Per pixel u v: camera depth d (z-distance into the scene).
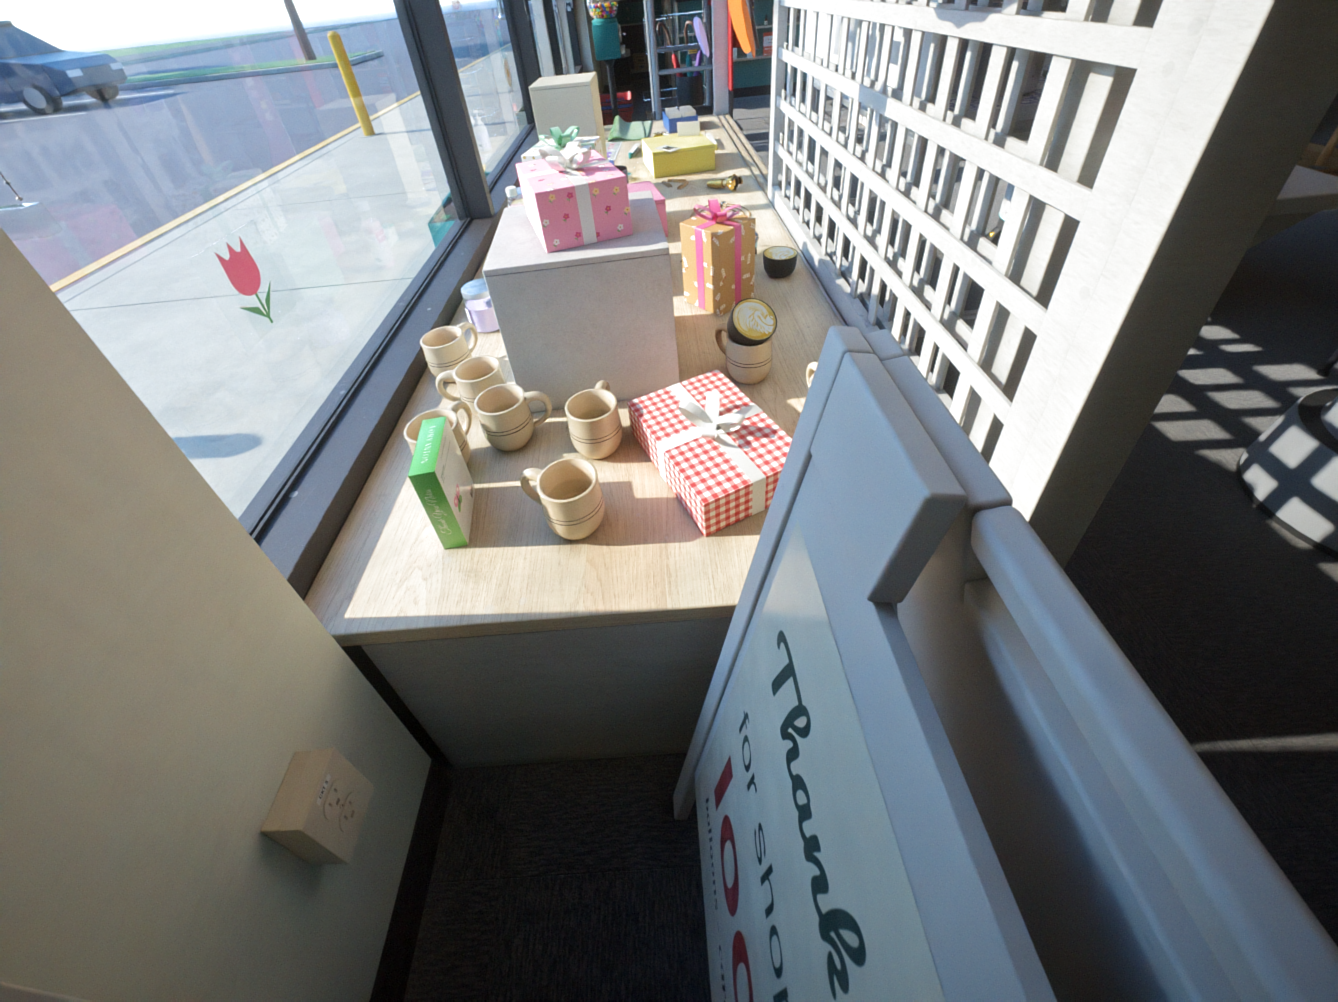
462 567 0.780
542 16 2.790
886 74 0.927
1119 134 0.464
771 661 0.476
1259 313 1.858
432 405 1.098
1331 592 1.086
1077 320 0.530
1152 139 0.434
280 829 0.542
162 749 0.452
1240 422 1.469
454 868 0.862
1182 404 1.543
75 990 0.376
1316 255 2.131
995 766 0.348
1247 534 1.203
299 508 0.839
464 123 1.685
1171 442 1.434
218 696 0.510
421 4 1.508
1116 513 1.276
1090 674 0.201
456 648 0.740
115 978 0.402
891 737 0.284
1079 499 0.600
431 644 0.733
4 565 0.358
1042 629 0.220
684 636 0.739
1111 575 1.155
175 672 0.470
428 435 0.781
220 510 0.531
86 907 0.387
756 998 0.458
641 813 0.898
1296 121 0.377
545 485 0.790
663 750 0.953
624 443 0.958
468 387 0.995
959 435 0.300
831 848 0.342
